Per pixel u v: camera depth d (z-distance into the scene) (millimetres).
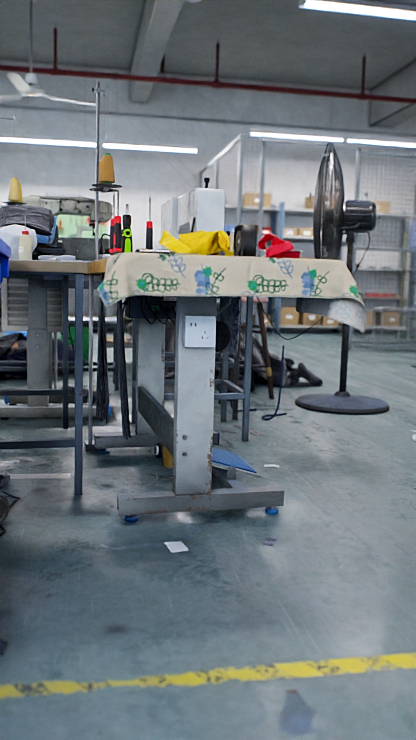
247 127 9501
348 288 1680
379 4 5684
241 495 2052
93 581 1589
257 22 7345
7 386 4349
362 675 1234
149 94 8798
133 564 1692
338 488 2373
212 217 2145
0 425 3214
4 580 1579
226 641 1340
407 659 1290
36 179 9097
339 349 7484
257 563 1719
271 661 1273
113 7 7040
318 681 1212
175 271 1604
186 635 1359
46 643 1312
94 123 9134
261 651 1307
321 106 9646
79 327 2147
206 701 1145
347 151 9798
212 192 2137
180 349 1950
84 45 8229
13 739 1034
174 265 1602
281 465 2653
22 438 2970
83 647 1302
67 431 3131
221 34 7739
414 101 8155
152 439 2783
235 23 7393
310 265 1687
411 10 5716
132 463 2620
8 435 3018
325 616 1453
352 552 1807
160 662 1259
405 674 1240
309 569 1691
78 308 2139
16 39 8070
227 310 2743
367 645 1339
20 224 2485
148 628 1382
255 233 1672
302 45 8019
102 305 2392
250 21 7323
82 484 2217
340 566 1714
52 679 1194
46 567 1658
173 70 9133
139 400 2704
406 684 1209
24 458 2645
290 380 4728
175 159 9385
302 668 1251
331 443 3044
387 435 3239
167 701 1142
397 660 1286
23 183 9074
